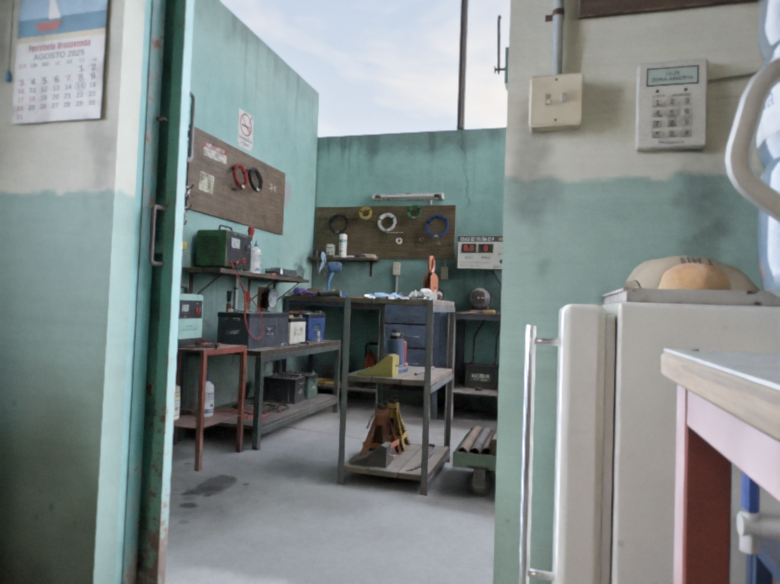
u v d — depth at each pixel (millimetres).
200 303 3098
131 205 1548
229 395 3894
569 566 684
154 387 1640
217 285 3722
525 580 735
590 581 677
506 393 1187
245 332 3259
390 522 2178
